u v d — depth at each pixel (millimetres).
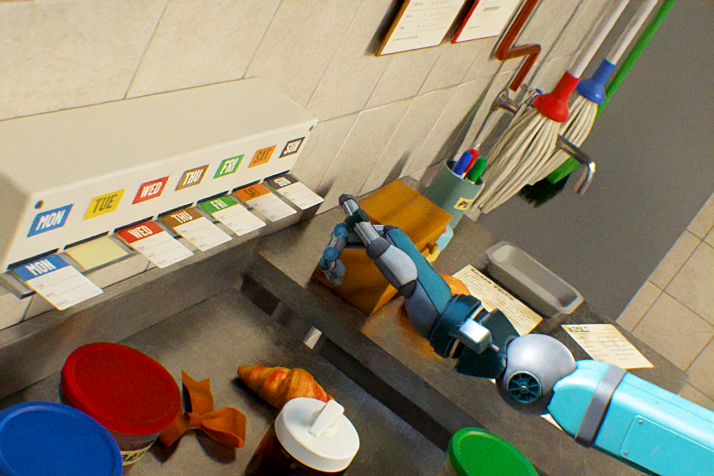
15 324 1059
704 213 3307
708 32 2588
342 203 1050
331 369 1430
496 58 1943
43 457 930
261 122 1058
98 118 899
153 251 905
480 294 1720
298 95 1296
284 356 1401
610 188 2769
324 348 1549
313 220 1650
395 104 1649
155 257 899
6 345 1024
